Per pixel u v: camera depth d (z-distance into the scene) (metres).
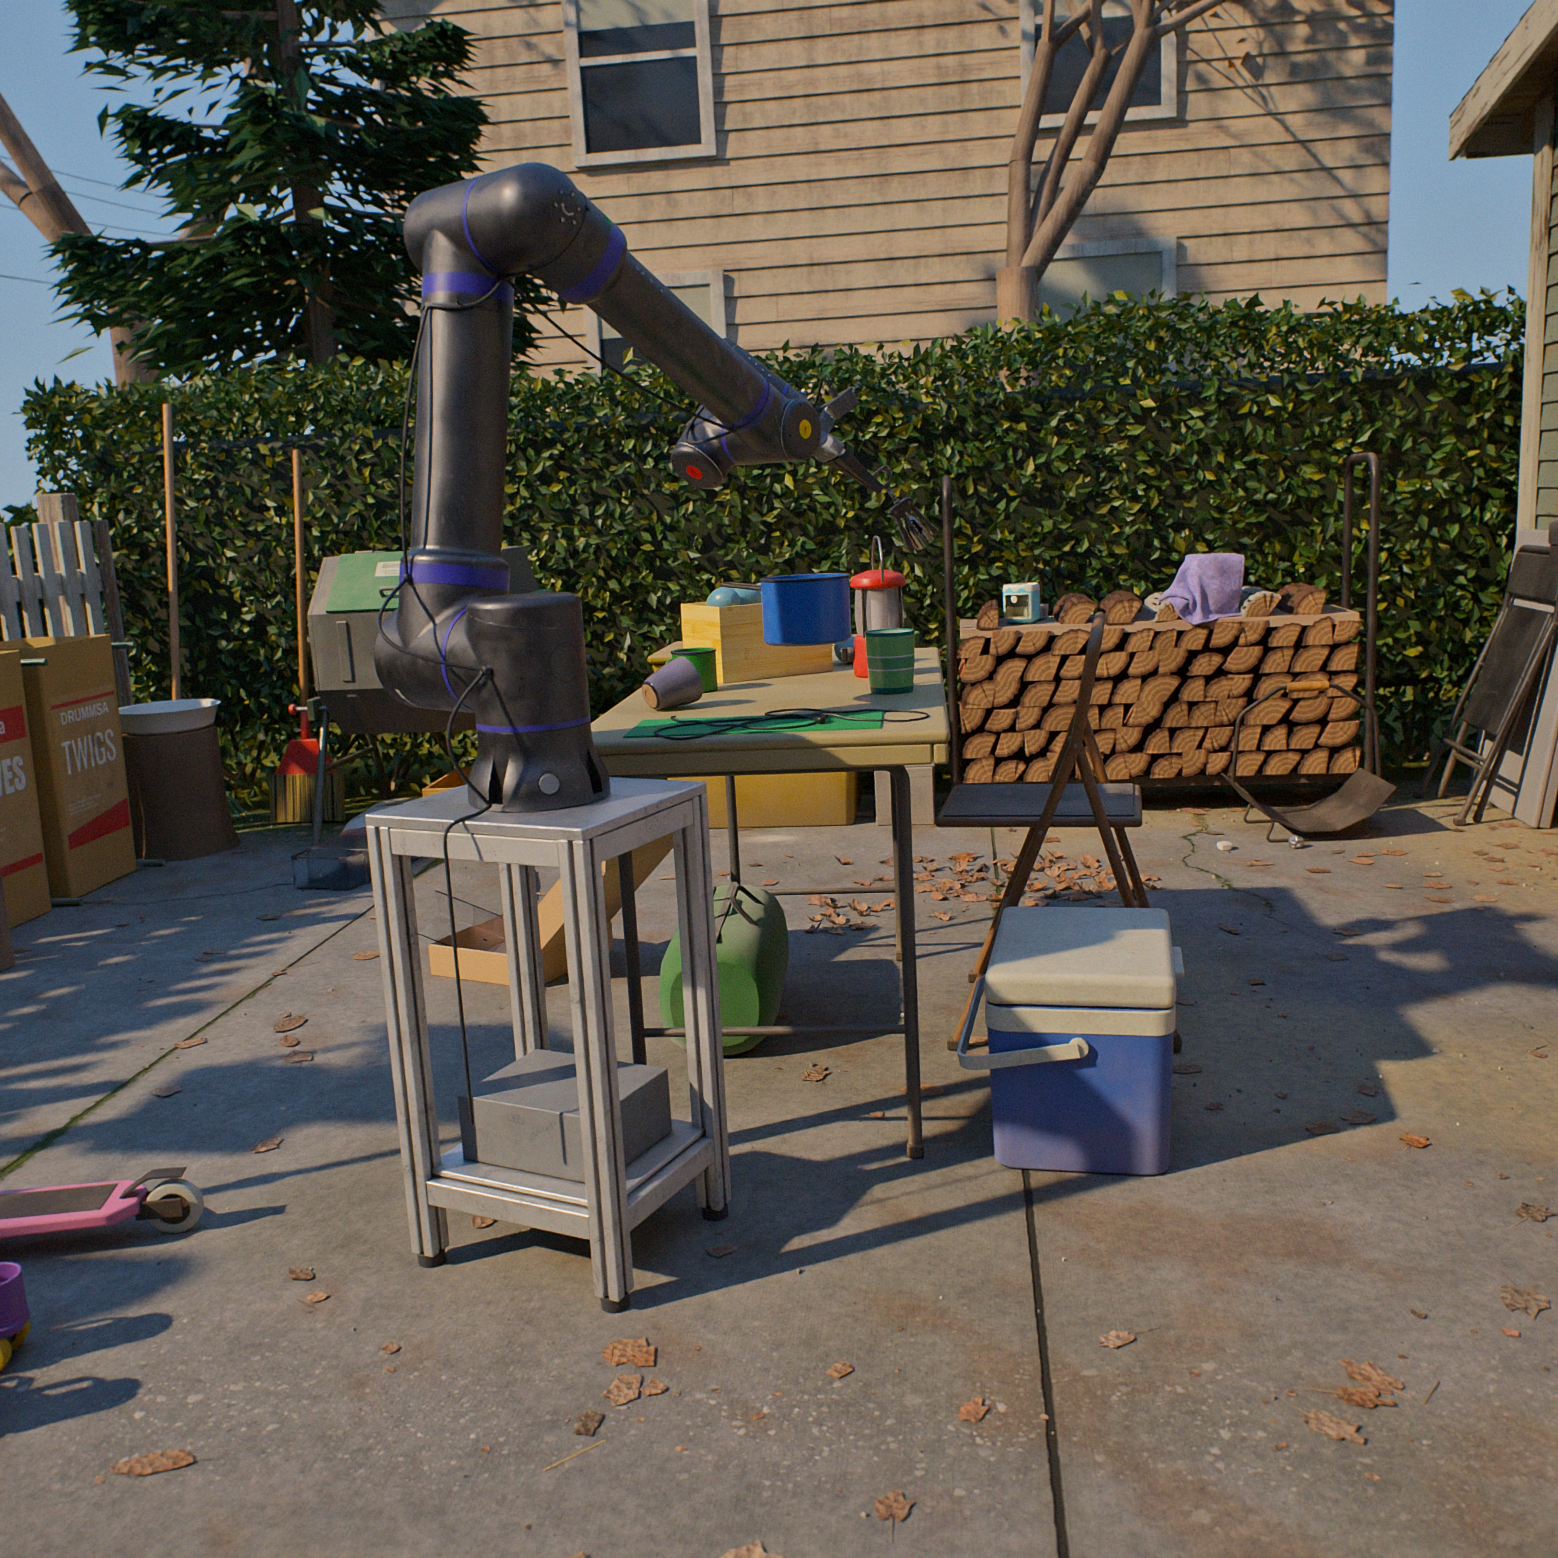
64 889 4.442
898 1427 1.745
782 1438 1.736
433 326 2.097
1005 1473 1.654
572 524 5.480
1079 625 4.730
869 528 5.351
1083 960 2.359
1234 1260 2.076
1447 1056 2.748
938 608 5.289
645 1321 2.000
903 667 2.642
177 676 5.398
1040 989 2.304
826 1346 1.919
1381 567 5.163
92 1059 3.105
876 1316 1.982
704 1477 1.674
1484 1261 2.039
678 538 5.387
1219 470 5.165
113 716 4.679
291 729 5.704
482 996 3.377
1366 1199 2.228
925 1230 2.205
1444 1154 2.360
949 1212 2.256
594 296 2.103
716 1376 1.866
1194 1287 2.012
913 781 4.840
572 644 2.025
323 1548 1.591
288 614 5.564
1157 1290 2.009
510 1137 2.127
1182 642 4.691
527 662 1.991
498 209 2.000
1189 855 4.297
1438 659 5.123
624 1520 1.610
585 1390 1.851
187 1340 2.012
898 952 3.464
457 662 2.047
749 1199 2.332
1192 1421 1.728
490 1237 2.254
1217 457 5.087
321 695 4.839
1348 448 5.100
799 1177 2.398
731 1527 1.590
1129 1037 2.289
